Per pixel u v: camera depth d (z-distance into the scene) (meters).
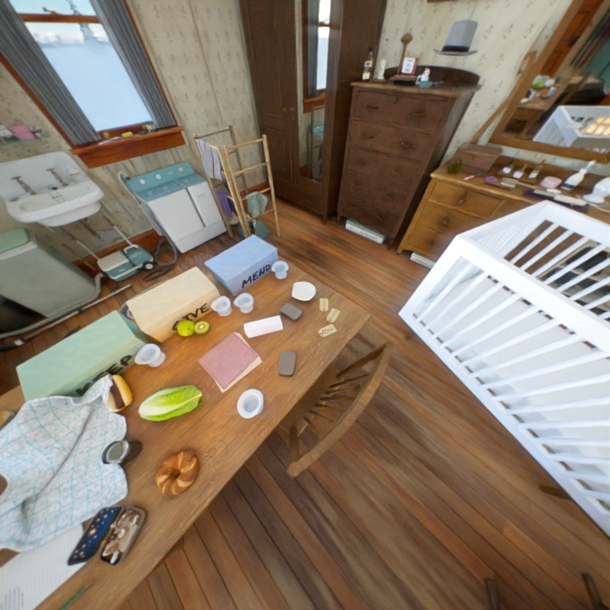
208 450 0.585
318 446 0.421
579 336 0.700
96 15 1.284
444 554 0.941
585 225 1.020
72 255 1.866
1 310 1.545
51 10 1.220
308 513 1.025
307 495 1.066
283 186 2.671
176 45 1.618
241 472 1.124
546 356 1.105
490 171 1.548
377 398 1.348
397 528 0.992
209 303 0.851
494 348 0.984
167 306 0.763
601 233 0.987
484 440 1.204
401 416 1.283
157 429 0.620
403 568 0.917
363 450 1.179
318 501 1.052
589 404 0.745
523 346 1.142
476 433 1.225
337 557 0.938
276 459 1.158
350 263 2.151
